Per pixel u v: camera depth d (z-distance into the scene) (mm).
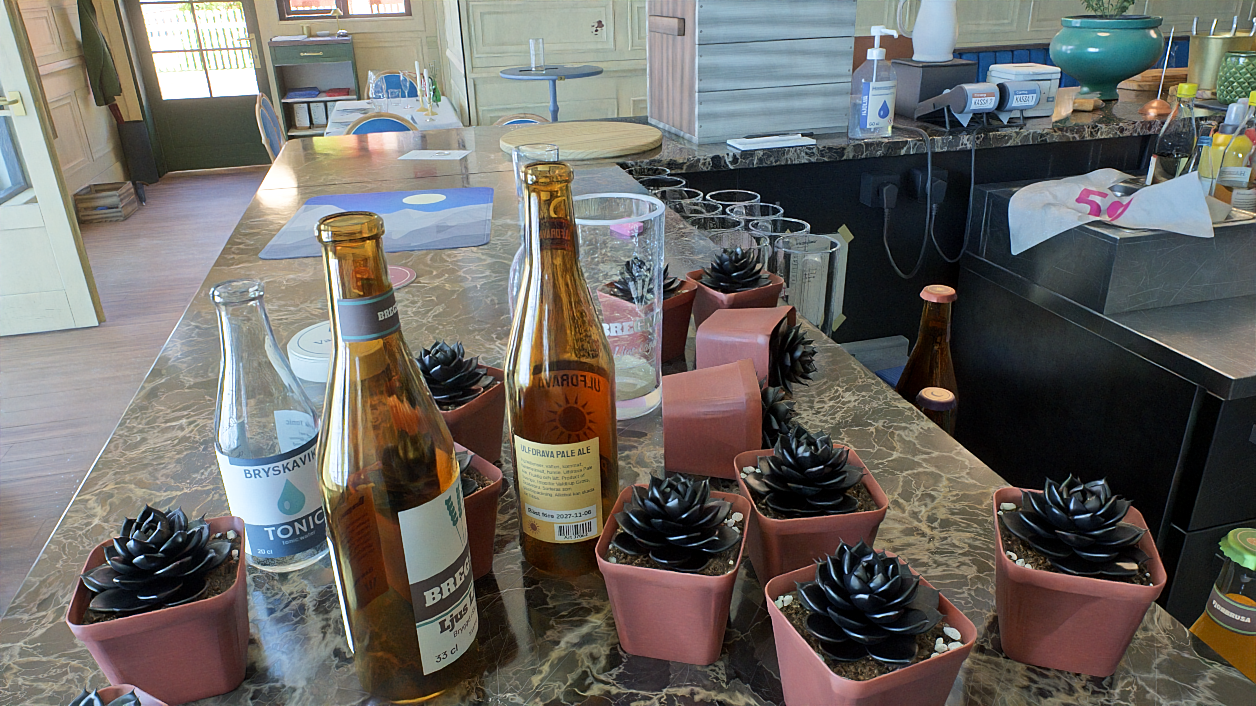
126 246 5300
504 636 445
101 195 5788
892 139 1672
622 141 1623
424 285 951
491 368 599
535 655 432
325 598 475
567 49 4867
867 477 466
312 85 7130
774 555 441
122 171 6842
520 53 4807
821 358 749
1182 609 1438
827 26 1663
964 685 407
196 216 5935
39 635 454
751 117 1685
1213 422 1295
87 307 4012
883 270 1874
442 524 375
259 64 7176
